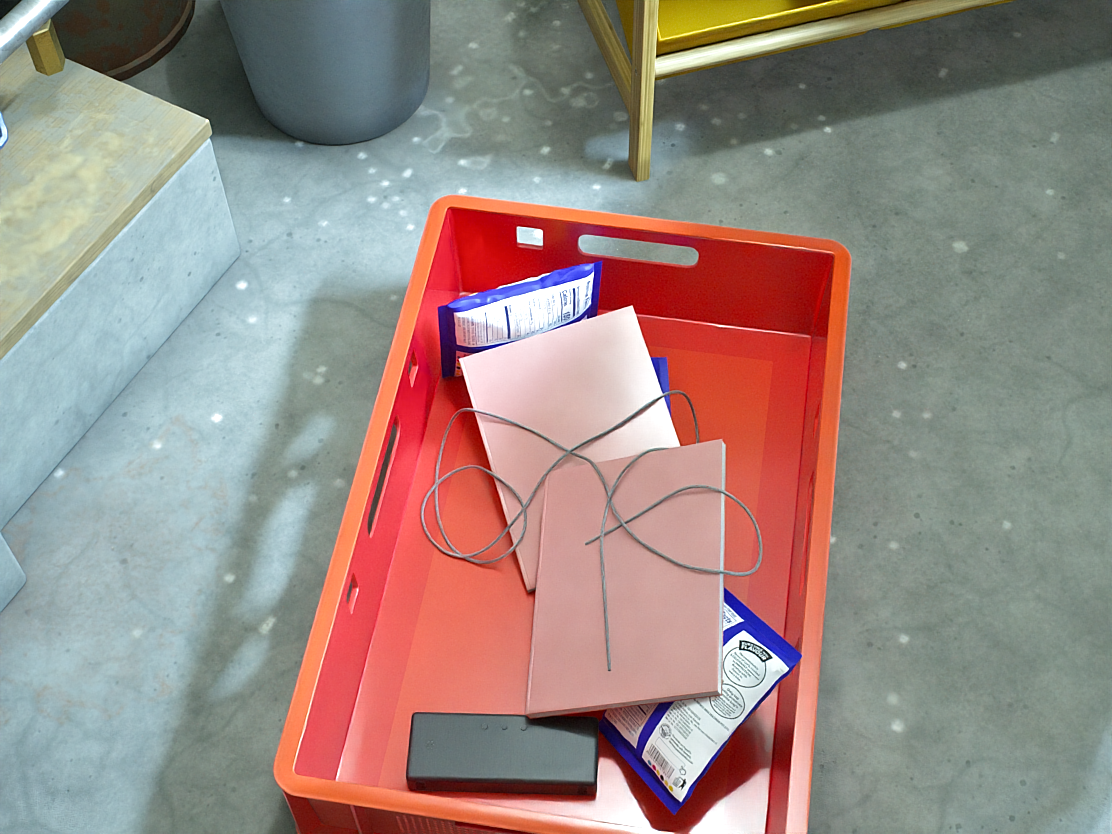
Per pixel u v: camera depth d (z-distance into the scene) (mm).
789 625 1352
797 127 1733
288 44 1581
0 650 1372
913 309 1589
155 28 1765
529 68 1784
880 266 1621
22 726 1332
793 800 1168
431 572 1413
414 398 1446
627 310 1477
